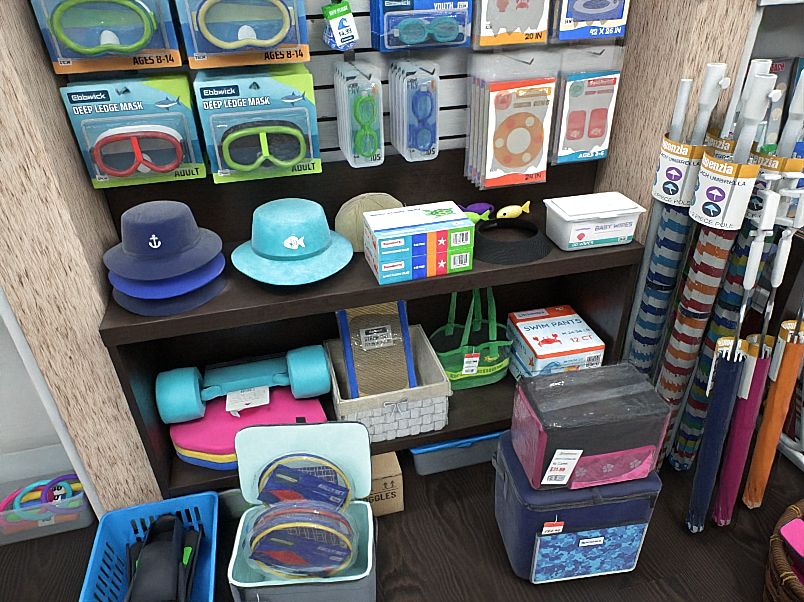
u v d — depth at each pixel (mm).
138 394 1310
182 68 1280
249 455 1283
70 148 1178
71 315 1217
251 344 1677
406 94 1280
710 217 1211
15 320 1211
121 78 1256
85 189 1231
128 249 1186
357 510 1335
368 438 1280
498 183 1442
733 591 1376
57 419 1358
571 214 1347
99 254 1255
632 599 1366
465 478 1691
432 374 1642
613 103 1449
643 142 1447
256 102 1194
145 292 1180
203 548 1514
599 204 1387
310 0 1274
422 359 1741
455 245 1287
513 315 1726
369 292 1277
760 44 1605
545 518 1274
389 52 1371
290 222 1213
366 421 1502
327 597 1180
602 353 1602
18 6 1027
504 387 1732
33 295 1175
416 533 1536
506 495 1385
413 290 1303
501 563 1454
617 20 1360
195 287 1206
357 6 1303
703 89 1210
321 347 1551
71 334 1238
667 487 1642
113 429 1390
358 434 1276
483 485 1667
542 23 1317
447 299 1769
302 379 1499
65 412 1333
